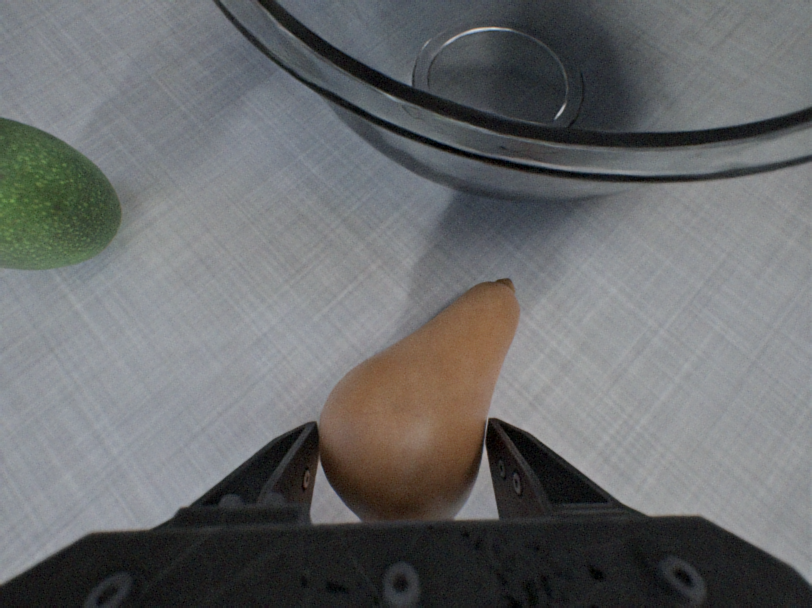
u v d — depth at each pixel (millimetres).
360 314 170
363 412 96
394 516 90
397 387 100
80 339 165
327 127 199
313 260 177
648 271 177
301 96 205
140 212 183
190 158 193
